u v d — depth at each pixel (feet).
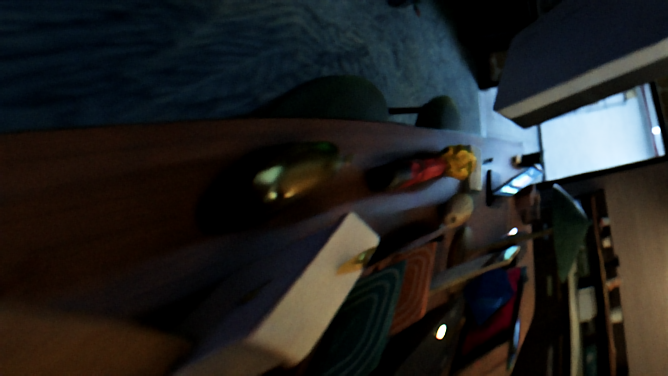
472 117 12.601
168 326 1.695
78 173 1.523
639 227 12.537
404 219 2.617
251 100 5.380
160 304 1.666
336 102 3.260
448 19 11.852
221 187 1.697
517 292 3.681
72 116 4.565
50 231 1.505
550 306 10.138
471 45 13.256
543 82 0.183
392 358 2.325
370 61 7.354
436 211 3.041
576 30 0.197
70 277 1.538
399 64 8.367
